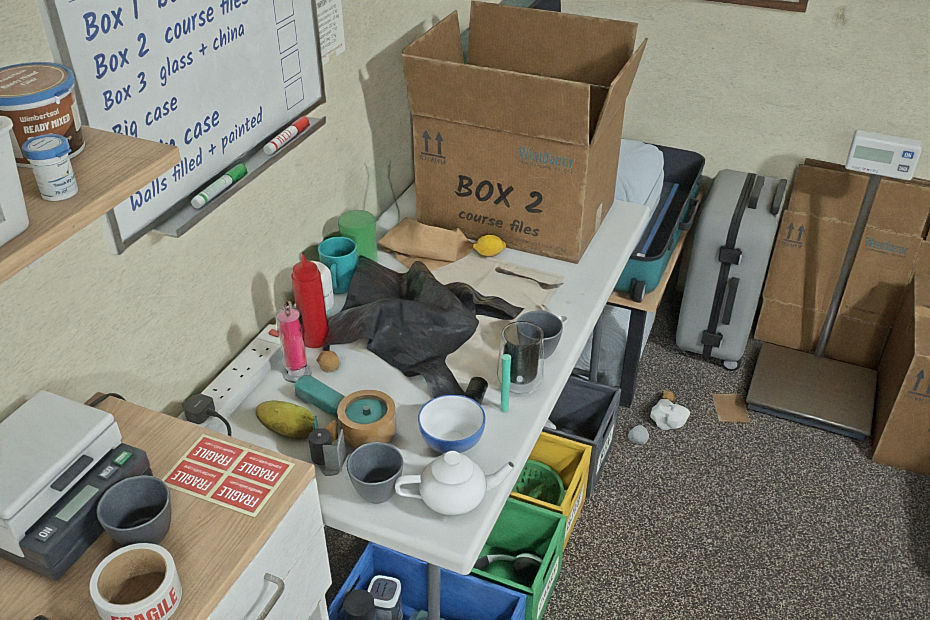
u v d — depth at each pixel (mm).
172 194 1416
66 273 1263
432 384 1606
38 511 1089
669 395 2643
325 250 1866
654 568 2186
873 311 2720
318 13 1707
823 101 2575
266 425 1497
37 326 1237
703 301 2641
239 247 1651
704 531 2278
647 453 2499
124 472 1166
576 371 2474
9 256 894
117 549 1140
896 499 2362
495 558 2174
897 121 2523
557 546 2033
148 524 1089
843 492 2382
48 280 1235
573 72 2024
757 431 2569
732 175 2676
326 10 1731
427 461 1478
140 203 1352
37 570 1095
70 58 1155
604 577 2165
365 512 1391
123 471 1166
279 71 1611
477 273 1922
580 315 1802
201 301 1581
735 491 2386
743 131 2722
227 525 1171
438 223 2045
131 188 1032
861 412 2552
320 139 1830
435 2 2186
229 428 1504
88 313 1324
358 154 2002
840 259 2706
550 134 1785
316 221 1898
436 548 1337
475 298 1818
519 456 1489
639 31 2677
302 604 1337
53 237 940
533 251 1980
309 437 1445
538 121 1771
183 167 1425
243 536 1156
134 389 1467
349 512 1391
